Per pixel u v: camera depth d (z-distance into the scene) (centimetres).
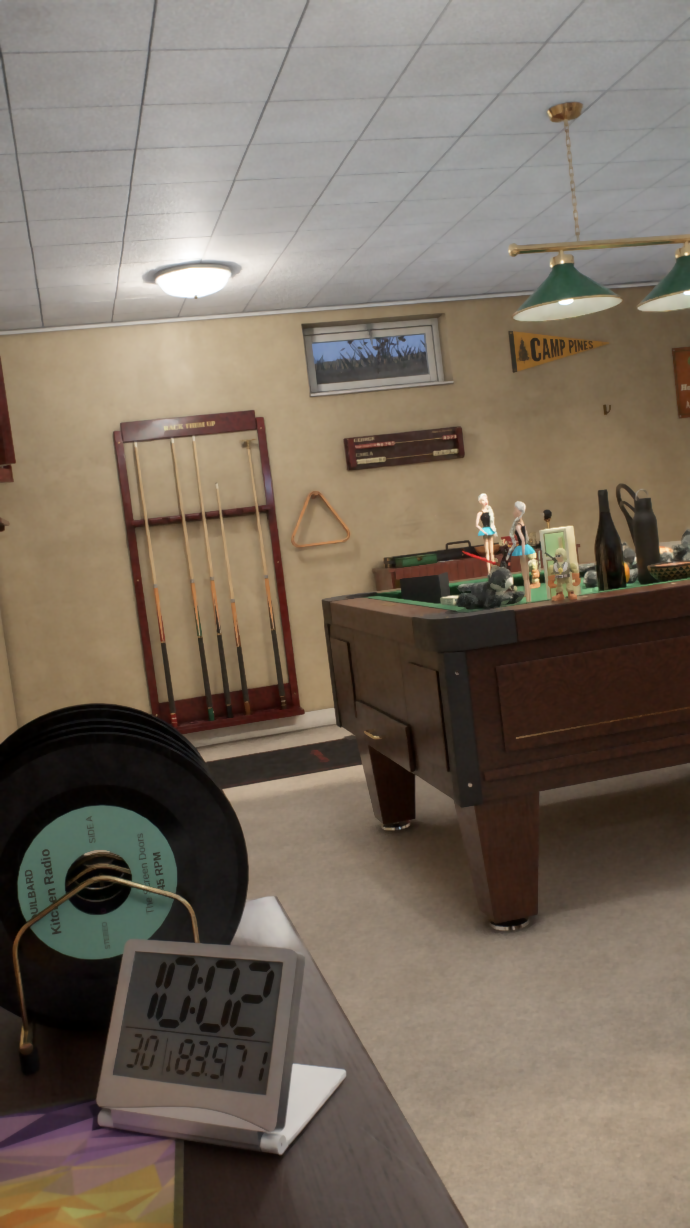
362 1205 45.1
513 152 359.3
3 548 541.3
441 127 327.7
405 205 405.2
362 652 335.0
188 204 372.2
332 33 255.9
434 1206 44.5
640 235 500.6
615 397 615.7
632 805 368.1
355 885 321.6
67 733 64.6
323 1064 57.4
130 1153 51.0
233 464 566.4
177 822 63.9
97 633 554.2
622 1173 170.8
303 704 581.4
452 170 370.5
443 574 359.1
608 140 359.0
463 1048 216.6
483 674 259.0
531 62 287.2
